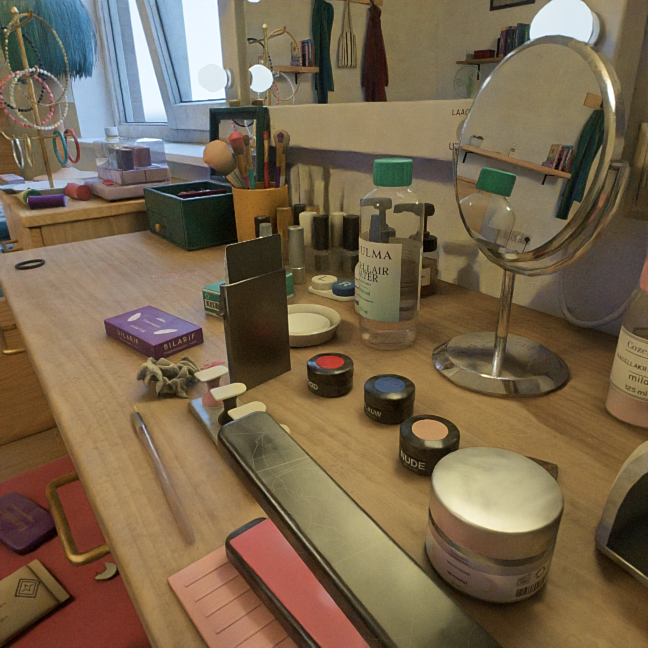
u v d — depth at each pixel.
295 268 0.626
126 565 0.247
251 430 0.209
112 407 0.379
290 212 0.708
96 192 0.993
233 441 0.203
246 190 0.712
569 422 0.348
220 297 0.359
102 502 0.287
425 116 0.553
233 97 0.883
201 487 0.297
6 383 1.520
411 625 0.150
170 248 0.818
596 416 0.354
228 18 0.830
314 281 0.596
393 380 0.363
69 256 0.789
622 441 0.327
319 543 0.170
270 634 0.208
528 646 0.203
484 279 0.600
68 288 0.643
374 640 0.149
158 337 0.456
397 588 0.160
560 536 0.256
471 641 0.148
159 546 0.256
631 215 0.443
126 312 0.515
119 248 0.827
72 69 1.153
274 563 0.224
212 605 0.221
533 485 0.226
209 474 0.307
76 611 0.548
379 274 0.428
